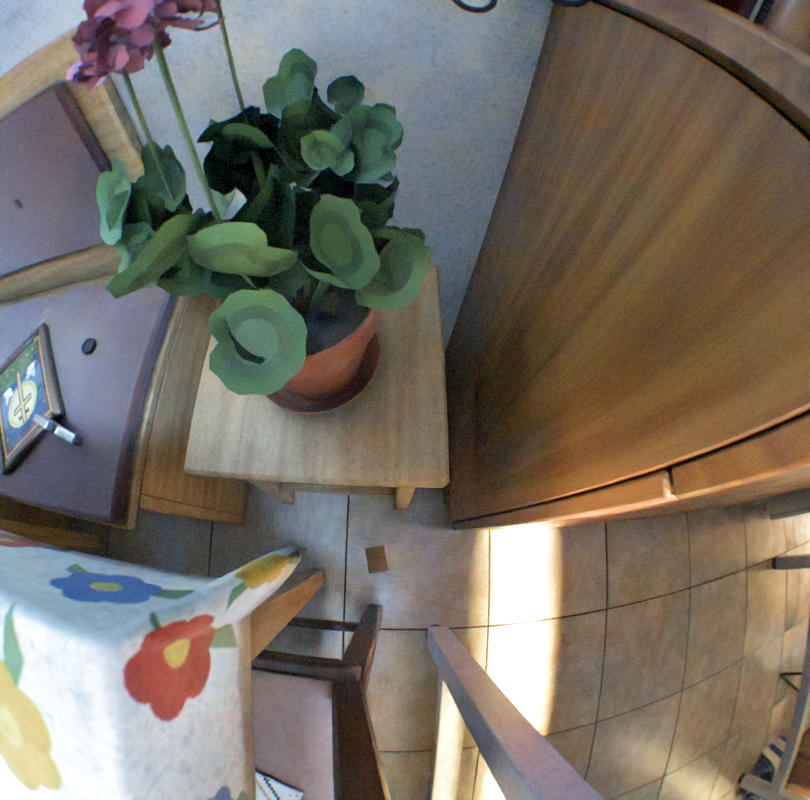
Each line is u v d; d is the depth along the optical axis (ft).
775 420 0.262
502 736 0.775
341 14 0.631
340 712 0.751
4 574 0.243
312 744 0.884
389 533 2.557
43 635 0.183
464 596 2.395
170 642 0.272
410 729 2.030
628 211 0.532
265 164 0.767
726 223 0.301
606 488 0.677
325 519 2.588
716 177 0.292
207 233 0.427
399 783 1.844
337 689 0.904
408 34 0.700
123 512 1.186
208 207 1.404
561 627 2.281
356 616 2.348
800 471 0.273
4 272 1.289
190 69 0.745
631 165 0.484
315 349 0.964
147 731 0.203
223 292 0.661
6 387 1.268
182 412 1.657
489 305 1.556
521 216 1.100
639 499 0.554
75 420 1.248
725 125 0.233
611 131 0.510
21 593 0.218
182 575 0.468
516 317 1.225
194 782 0.233
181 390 1.639
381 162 0.649
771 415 0.268
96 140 0.836
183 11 0.170
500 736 0.777
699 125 0.282
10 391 1.260
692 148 0.317
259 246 0.474
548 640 2.251
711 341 0.375
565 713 2.012
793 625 1.939
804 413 0.225
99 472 1.175
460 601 2.383
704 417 0.396
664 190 0.415
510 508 1.246
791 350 0.231
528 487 1.093
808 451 0.210
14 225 1.015
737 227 0.283
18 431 1.187
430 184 1.323
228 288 0.669
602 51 0.423
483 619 2.332
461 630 2.307
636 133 0.437
